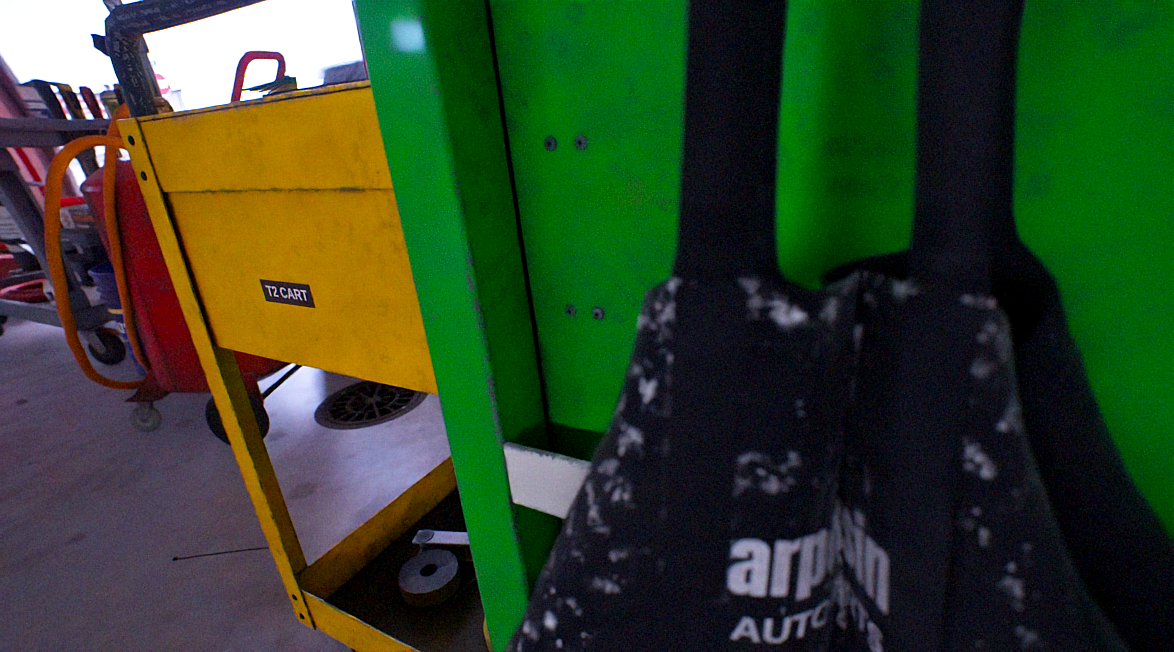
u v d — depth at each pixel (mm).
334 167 453
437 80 306
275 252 540
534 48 326
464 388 382
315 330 554
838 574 244
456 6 310
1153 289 232
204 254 605
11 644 1016
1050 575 161
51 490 1415
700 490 207
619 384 382
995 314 156
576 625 234
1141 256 230
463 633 776
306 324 558
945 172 156
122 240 1378
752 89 169
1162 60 212
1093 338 247
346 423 1574
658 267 337
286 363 1620
